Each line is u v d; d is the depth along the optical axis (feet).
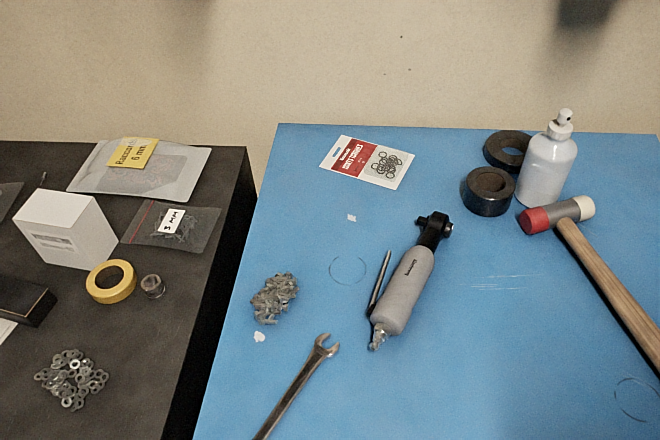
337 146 2.774
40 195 2.320
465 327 2.033
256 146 3.102
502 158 2.565
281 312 2.082
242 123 2.974
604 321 2.021
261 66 2.682
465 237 2.328
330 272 2.237
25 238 2.582
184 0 2.434
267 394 1.893
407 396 1.863
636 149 2.651
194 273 2.390
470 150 2.707
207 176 2.815
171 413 1.997
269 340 2.036
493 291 2.135
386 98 2.789
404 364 1.944
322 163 2.691
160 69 2.730
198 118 2.965
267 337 2.046
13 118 3.041
